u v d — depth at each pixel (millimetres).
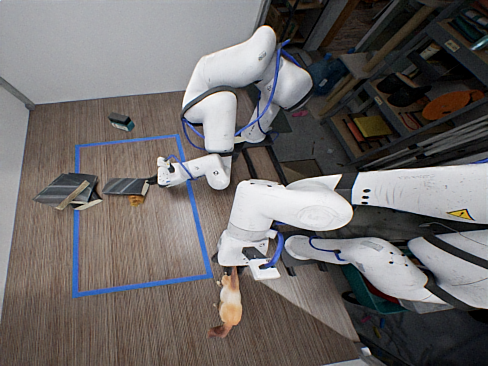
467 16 918
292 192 203
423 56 1106
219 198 714
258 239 273
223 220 682
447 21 987
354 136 1655
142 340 547
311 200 188
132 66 767
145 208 698
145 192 680
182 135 825
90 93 872
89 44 663
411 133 1193
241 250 302
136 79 831
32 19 571
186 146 803
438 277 289
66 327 558
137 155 786
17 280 605
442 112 1119
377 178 222
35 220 680
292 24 2128
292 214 204
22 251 639
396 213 1568
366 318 1271
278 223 293
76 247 645
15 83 772
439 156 1083
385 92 1326
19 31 597
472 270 244
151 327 559
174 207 700
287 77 404
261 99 571
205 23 646
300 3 1969
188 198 714
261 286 601
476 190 147
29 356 532
